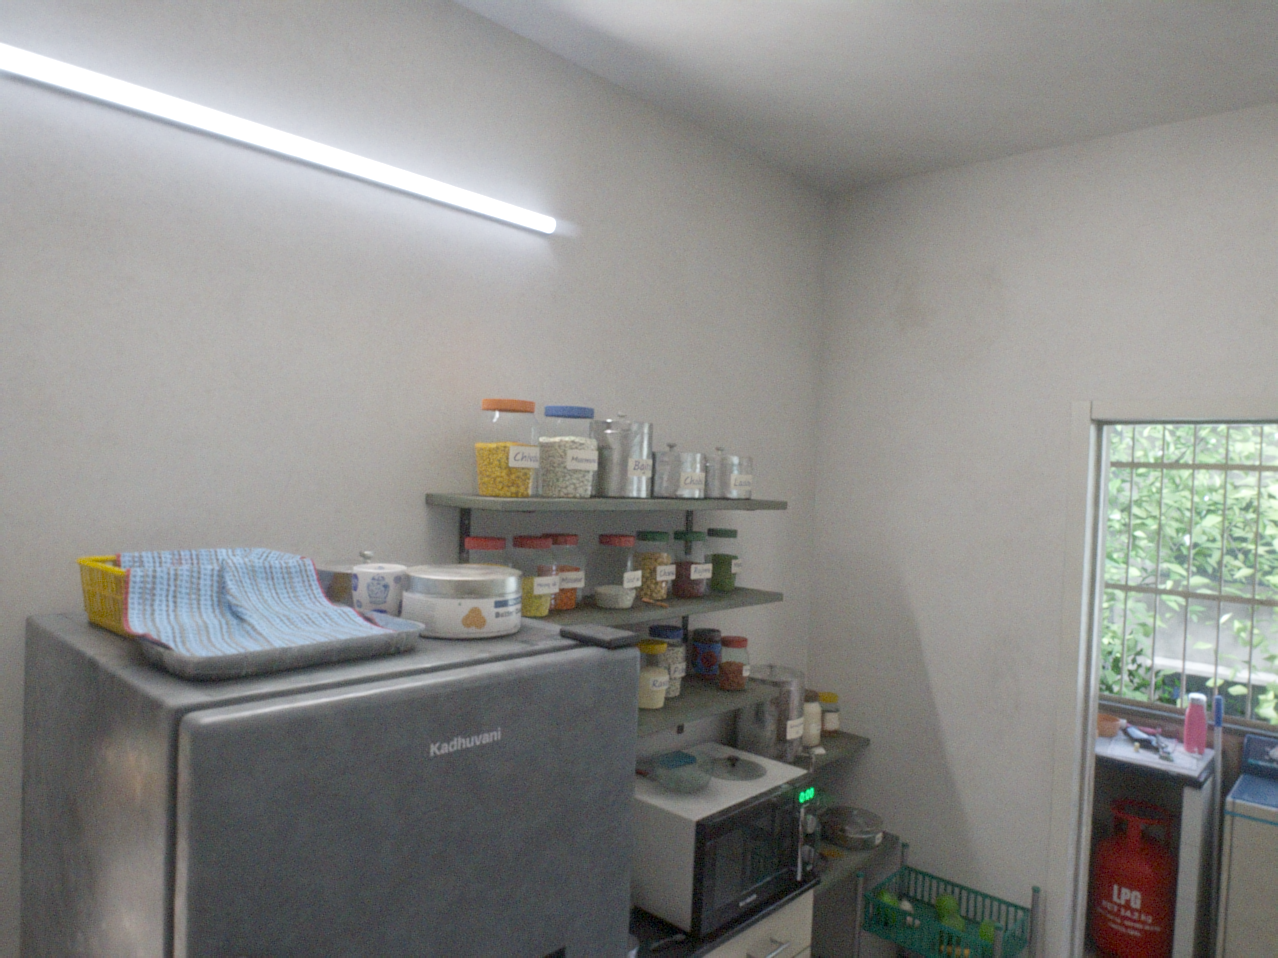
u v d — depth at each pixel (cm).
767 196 255.6
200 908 77.0
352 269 158.7
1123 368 220.0
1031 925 227.0
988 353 243.8
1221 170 205.8
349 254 158.1
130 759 88.0
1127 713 359.4
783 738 235.5
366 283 160.9
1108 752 324.8
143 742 85.4
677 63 195.4
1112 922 325.2
